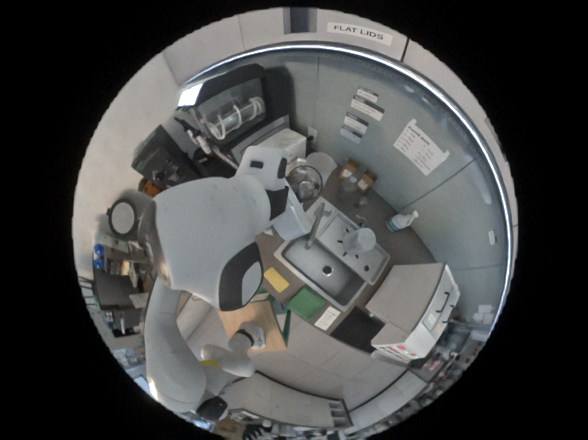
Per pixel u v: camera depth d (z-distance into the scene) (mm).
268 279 629
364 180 643
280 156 151
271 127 568
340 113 460
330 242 670
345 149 654
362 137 505
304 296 603
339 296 745
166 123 402
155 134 247
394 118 297
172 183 573
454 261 424
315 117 577
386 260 600
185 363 63
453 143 144
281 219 241
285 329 831
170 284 59
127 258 405
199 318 1087
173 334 94
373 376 938
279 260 660
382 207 723
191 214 68
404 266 504
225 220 93
